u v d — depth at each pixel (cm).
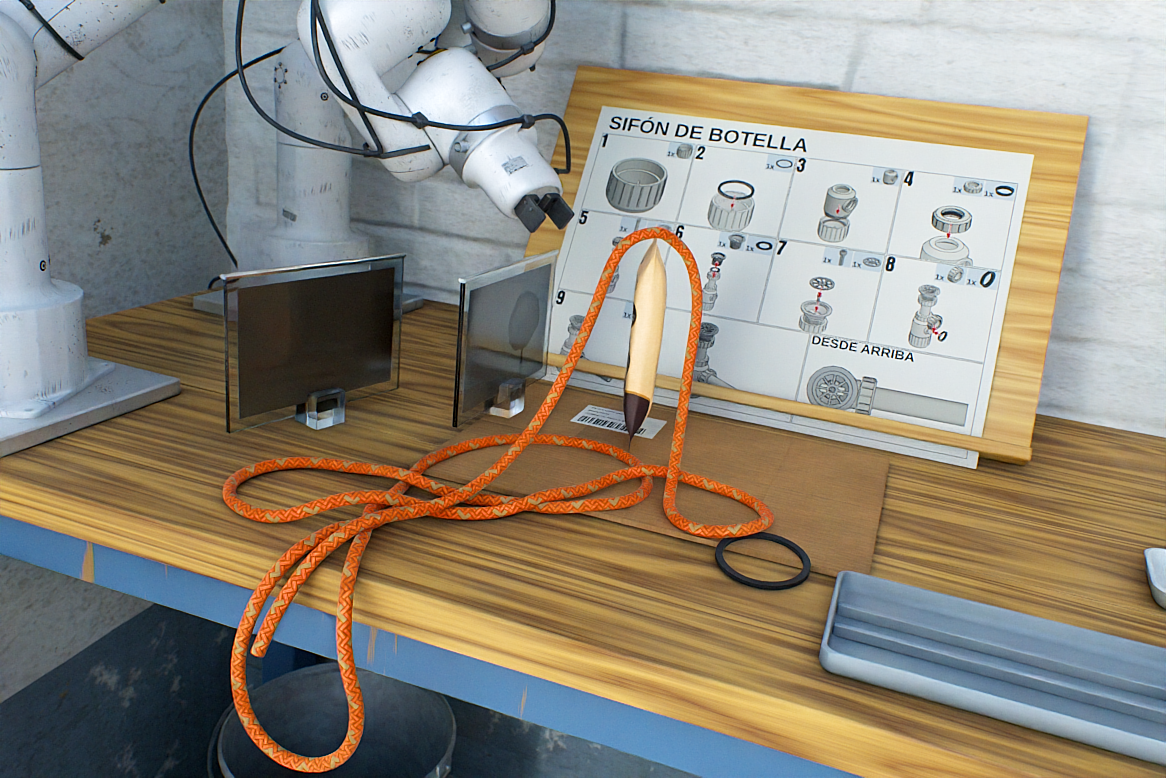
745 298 94.0
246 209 129.2
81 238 108.2
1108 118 93.4
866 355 89.7
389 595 57.0
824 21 99.5
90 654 122.6
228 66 124.4
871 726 48.9
